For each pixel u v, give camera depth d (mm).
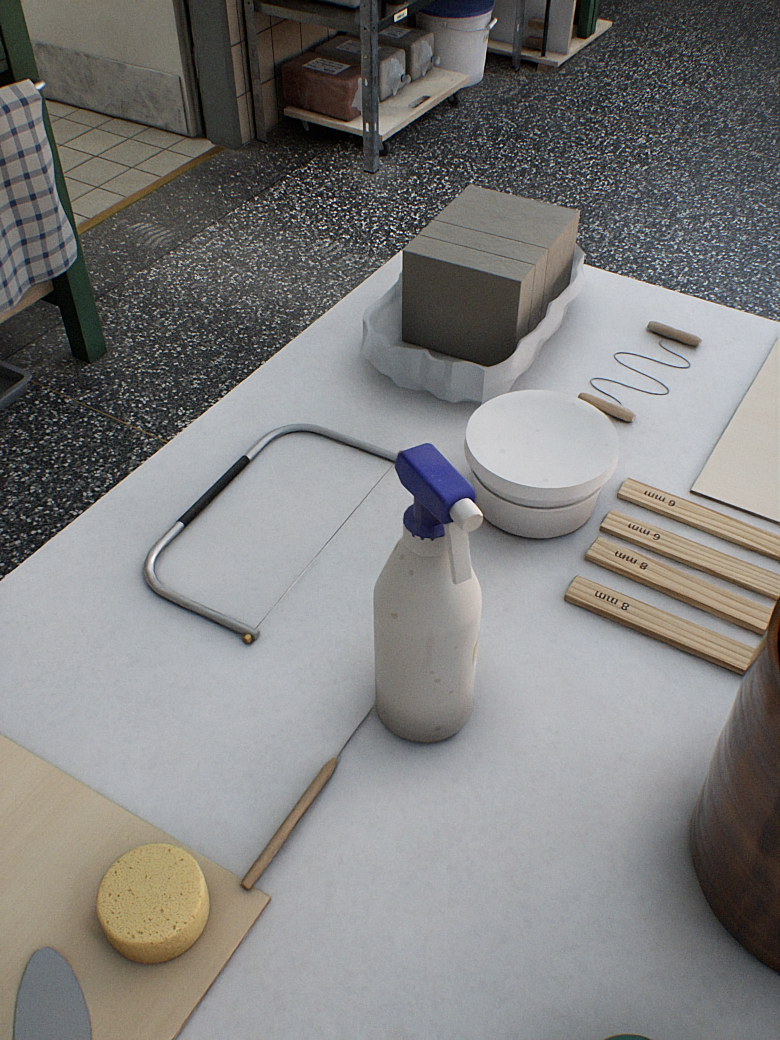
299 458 942
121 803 686
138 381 2322
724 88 3534
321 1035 579
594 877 646
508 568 840
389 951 613
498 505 848
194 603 804
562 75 3626
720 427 972
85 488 2062
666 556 848
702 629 782
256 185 3022
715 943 616
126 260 2712
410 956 611
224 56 2986
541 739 721
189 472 928
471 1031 580
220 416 987
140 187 3016
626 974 603
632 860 655
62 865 650
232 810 682
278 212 2900
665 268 2669
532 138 3248
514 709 739
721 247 2746
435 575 611
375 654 688
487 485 844
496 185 3015
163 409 2247
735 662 759
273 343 2429
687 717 734
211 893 636
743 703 553
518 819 676
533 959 609
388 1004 591
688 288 2598
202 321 2499
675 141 3228
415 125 3324
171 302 2562
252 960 610
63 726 730
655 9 4126
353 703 744
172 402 2265
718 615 800
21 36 1877
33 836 664
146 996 591
